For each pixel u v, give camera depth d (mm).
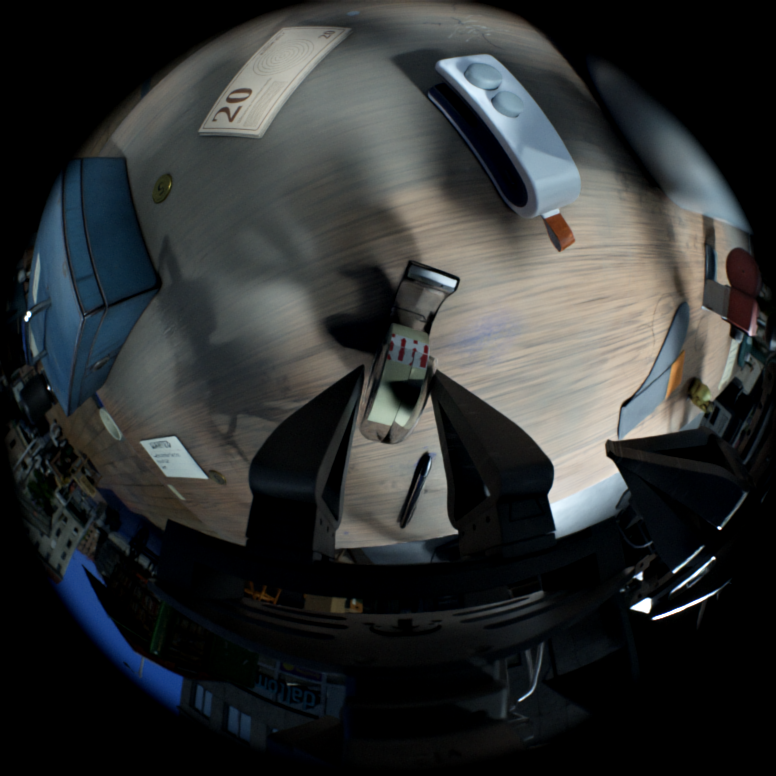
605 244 119
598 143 72
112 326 106
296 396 191
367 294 151
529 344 166
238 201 113
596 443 224
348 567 51
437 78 66
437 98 72
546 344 165
